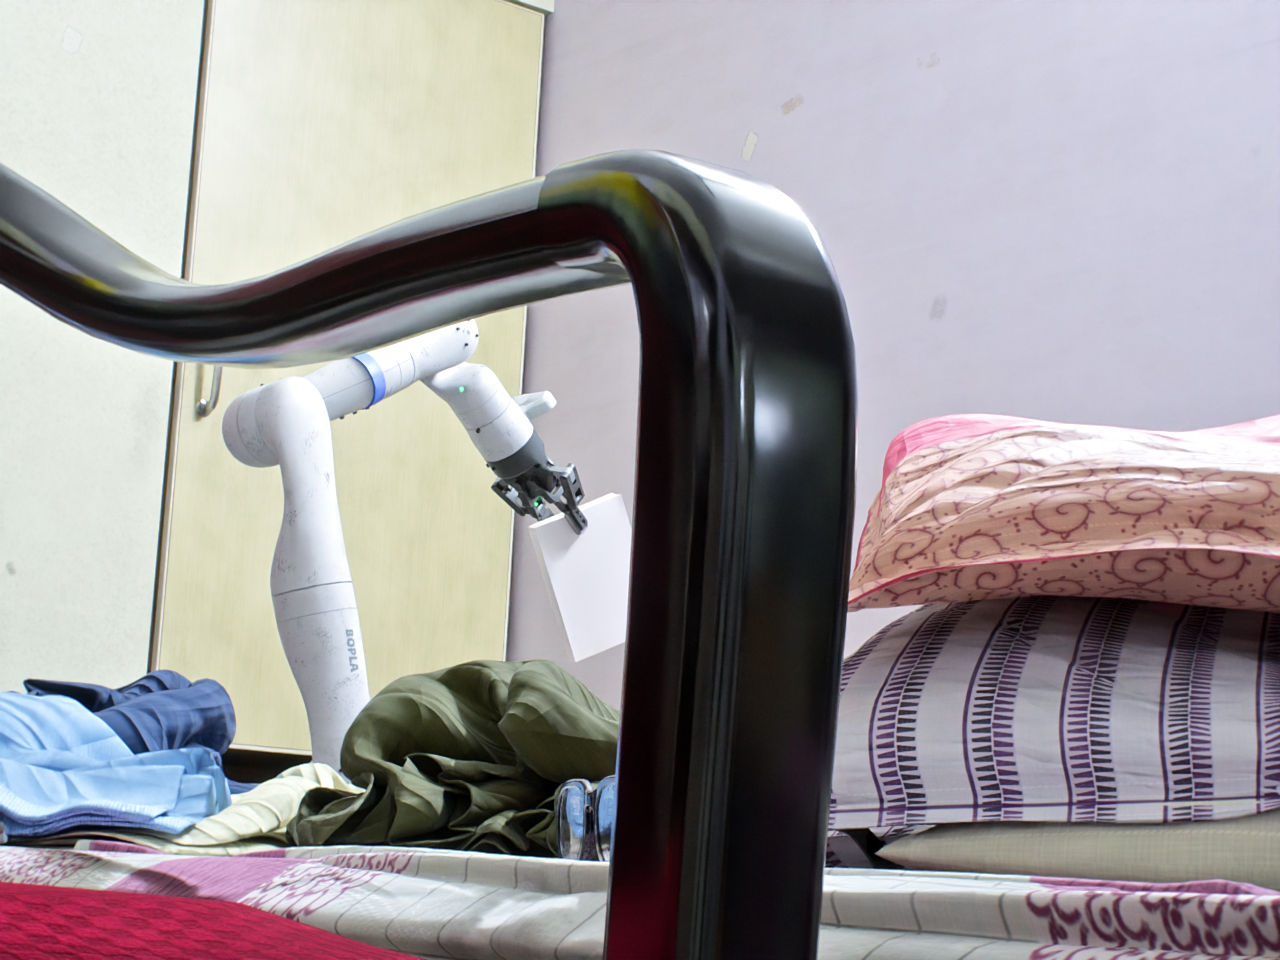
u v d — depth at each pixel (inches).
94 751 67.34
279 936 17.33
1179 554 39.47
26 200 33.16
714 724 18.14
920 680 38.96
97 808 58.88
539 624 164.95
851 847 50.90
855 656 41.59
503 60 171.06
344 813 56.00
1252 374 121.95
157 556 150.27
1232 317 123.45
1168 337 126.47
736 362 18.53
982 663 39.45
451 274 22.92
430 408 163.96
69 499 145.85
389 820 57.27
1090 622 42.57
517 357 169.27
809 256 19.45
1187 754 35.65
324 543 105.03
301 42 160.03
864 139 146.89
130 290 30.27
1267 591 39.79
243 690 152.38
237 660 152.31
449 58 167.94
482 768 59.38
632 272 19.69
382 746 59.86
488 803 58.05
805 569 18.62
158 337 29.26
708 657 18.21
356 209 161.60
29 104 146.69
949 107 141.62
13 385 144.20
